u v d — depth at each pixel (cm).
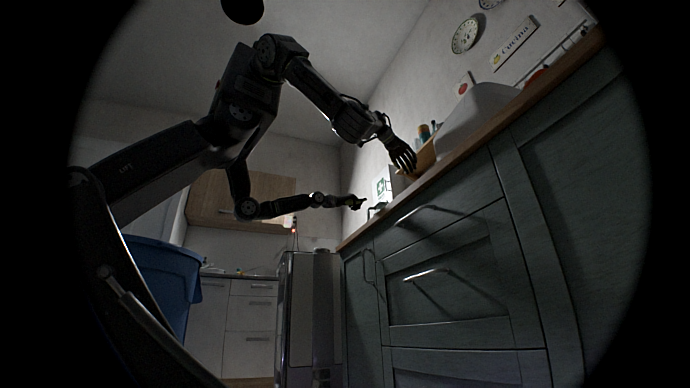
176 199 204.1
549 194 44.2
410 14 212.9
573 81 41.2
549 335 39.1
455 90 159.0
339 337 131.4
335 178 347.5
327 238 302.7
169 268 122.4
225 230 259.1
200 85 262.8
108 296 34.0
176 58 230.6
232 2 185.3
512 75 121.2
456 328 58.5
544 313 40.8
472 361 52.4
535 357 40.3
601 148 36.6
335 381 129.2
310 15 209.6
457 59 162.0
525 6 115.4
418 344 69.6
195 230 246.4
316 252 149.2
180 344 36.8
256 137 80.3
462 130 75.1
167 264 121.9
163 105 280.5
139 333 35.0
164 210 197.1
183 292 130.9
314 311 132.1
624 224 32.1
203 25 206.2
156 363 34.8
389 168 199.2
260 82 73.5
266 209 98.3
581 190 39.0
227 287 189.7
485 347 50.2
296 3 199.5
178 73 245.9
